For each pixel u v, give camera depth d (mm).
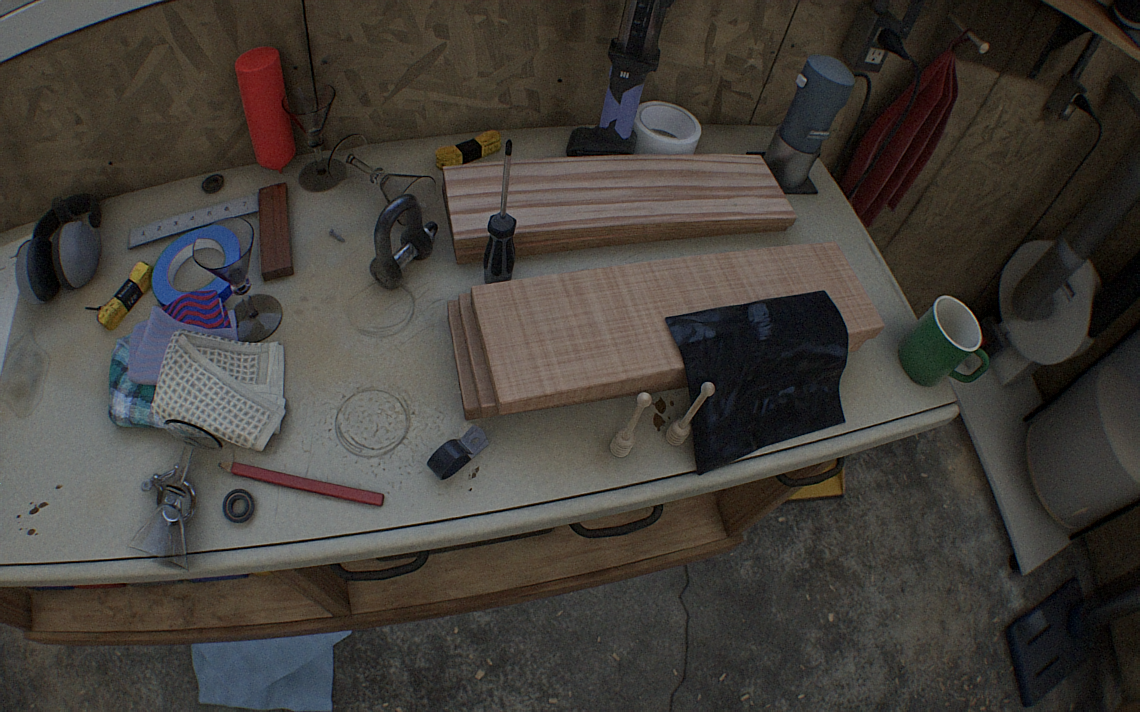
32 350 576
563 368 572
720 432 612
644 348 594
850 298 667
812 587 1473
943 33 792
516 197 725
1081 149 1138
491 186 730
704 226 759
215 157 733
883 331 749
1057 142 1100
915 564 1530
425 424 608
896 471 1677
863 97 915
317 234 711
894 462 1692
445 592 1185
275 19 590
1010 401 1775
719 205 765
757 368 615
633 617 1395
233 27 577
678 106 856
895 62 848
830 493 1614
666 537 1300
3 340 574
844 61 837
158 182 728
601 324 602
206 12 545
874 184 1027
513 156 817
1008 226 1415
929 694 1331
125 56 543
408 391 623
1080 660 1334
